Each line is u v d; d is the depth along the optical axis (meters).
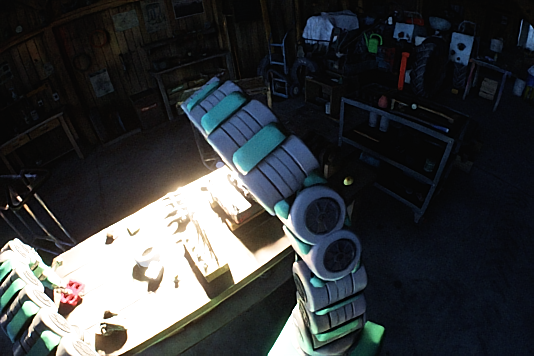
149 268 0.768
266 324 1.313
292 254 1.368
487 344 0.909
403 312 1.231
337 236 0.344
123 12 3.062
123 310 0.669
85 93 3.310
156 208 1.054
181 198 1.017
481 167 2.145
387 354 1.059
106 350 0.556
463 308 1.138
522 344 0.803
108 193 2.501
